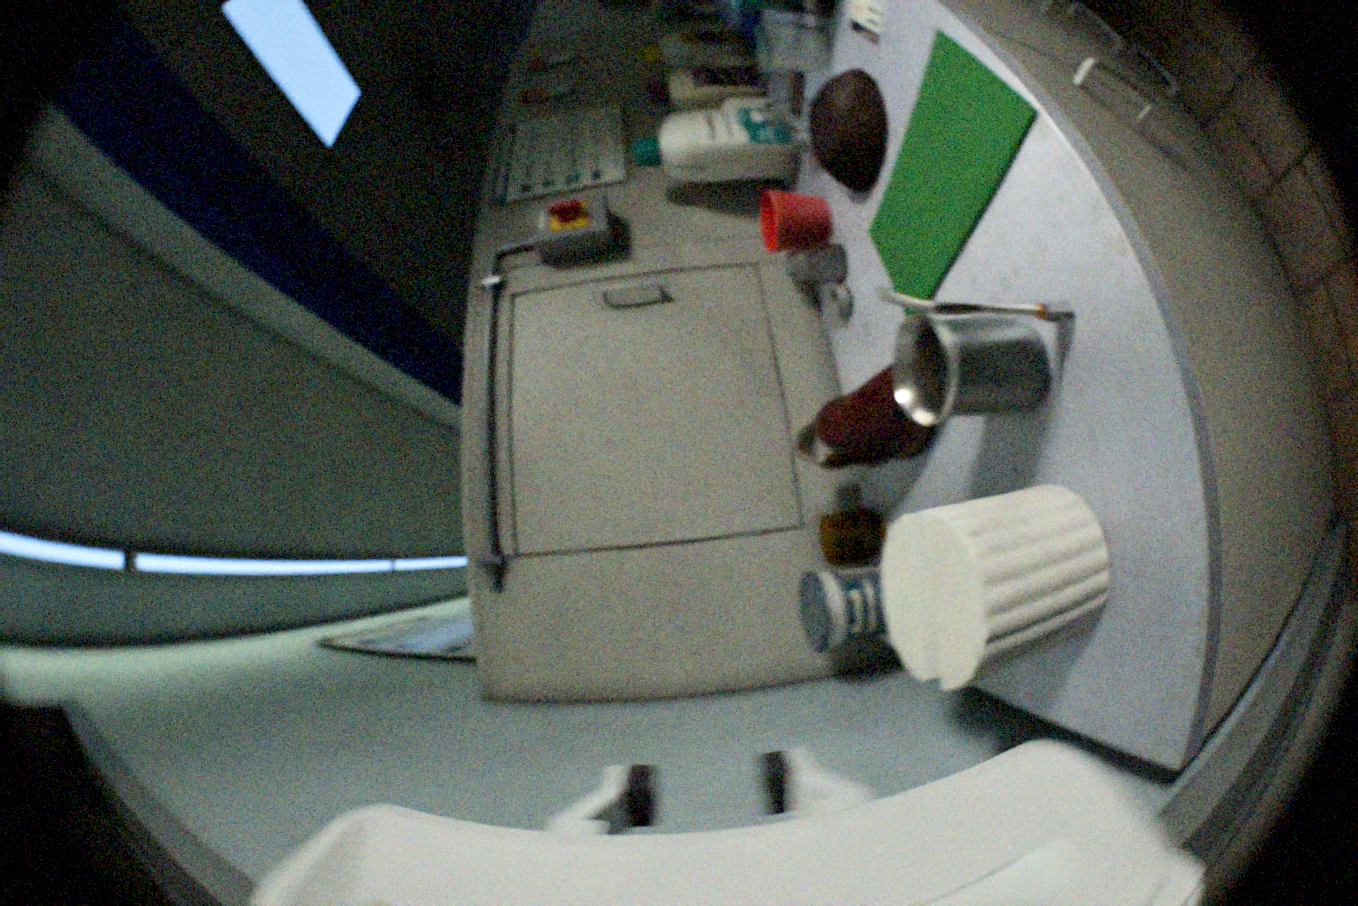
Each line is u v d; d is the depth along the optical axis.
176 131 0.474
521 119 0.901
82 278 0.304
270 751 0.306
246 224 0.932
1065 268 0.207
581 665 0.644
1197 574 0.113
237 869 0.098
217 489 0.876
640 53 0.948
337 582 1.399
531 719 0.558
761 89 0.736
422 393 1.981
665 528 0.683
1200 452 0.118
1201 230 0.151
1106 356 0.187
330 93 1.412
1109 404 0.190
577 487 0.703
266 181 0.977
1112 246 0.159
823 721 0.463
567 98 0.910
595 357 0.746
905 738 0.366
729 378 0.728
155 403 0.639
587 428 0.721
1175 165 0.169
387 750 0.400
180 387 0.737
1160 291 0.138
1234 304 0.136
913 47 0.271
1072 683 0.210
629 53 0.951
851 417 0.464
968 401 0.255
